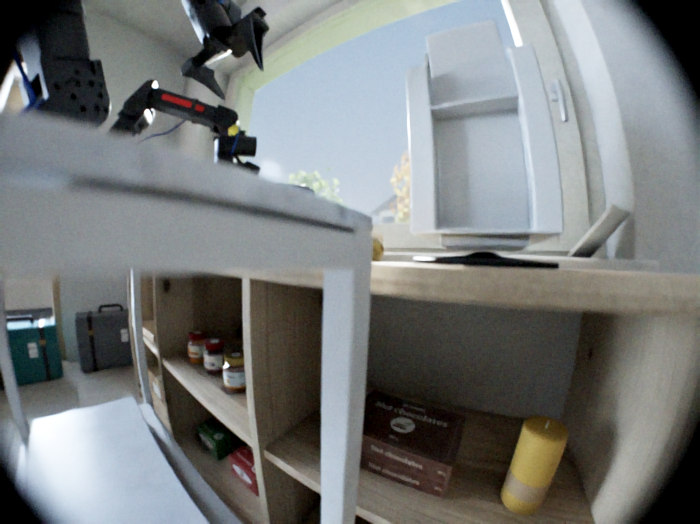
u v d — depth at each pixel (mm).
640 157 292
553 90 448
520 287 154
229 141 563
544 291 144
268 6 1010
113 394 928
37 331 804
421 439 316
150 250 64
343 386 171
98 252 51
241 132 580
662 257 276
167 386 672
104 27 990
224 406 476
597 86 361
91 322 1079
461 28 275
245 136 584
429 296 194
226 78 1419
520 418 416
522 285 153
